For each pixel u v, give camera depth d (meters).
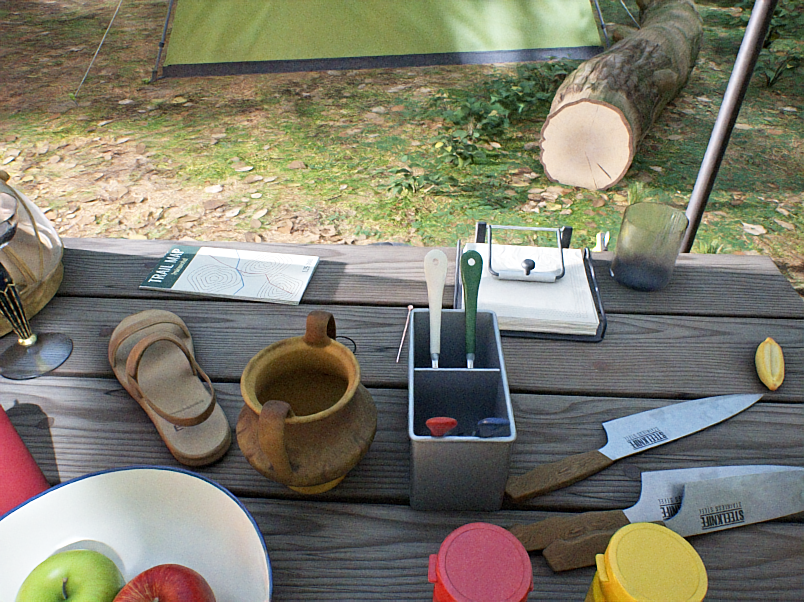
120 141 3.025
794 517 0.553
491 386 0.568
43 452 0.611
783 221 2.384
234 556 0.495
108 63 4.022
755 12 1.496
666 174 2.708
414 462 0.512
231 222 2.403
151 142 3.014
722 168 2.748
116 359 0.695
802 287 2.046
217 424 0.611
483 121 2.862
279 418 0.454
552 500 0.564
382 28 3.874
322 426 0.496
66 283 0.836
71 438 0.625
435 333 0.611
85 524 0.513
